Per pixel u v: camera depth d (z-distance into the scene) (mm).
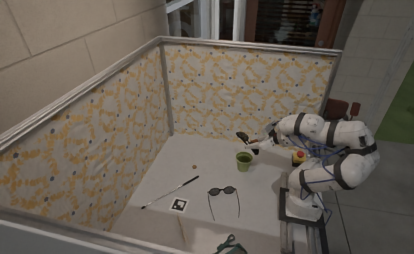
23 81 575
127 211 1053
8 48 532
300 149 1378
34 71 600
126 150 1018
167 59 1231
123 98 941
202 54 1172
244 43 1076
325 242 950
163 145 1422
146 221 1015
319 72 1094
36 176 604
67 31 685
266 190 1160
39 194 621
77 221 777
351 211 2078
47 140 622
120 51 957
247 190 1159
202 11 2314
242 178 1221
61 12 657
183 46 1170
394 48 2287
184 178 1217
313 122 759
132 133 1048
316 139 778
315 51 1029
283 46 1048
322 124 760
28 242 361
